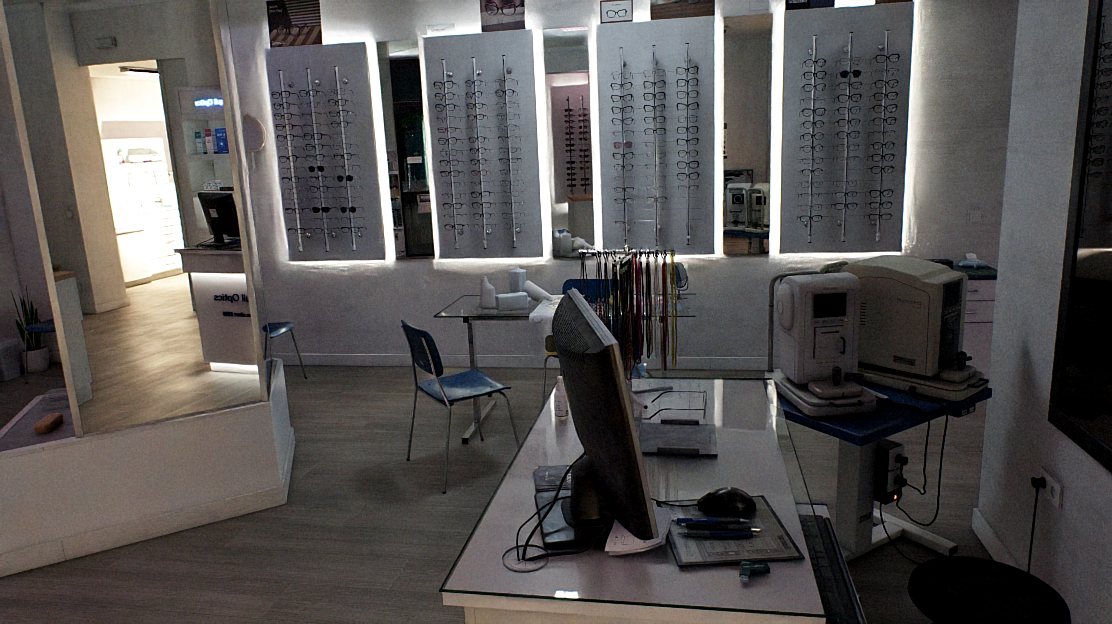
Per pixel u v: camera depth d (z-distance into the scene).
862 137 5.012
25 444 3.273
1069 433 2.399
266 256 6.070
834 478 3.788
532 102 5.345
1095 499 2.275
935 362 2.780
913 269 2.829
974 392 2.796
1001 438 2.978
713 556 1.300
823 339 2.729
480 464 4.141
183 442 3.510
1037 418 2.662
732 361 5.569
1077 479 2.382
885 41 4.743
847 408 2.645
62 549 3.321
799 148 5.097
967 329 4.843
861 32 4.878
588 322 1.308
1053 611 1.594
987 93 4.905
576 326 1.341
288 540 3.423
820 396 2.661
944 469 3.831
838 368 2.682
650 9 5.083
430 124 5.509
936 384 2.769
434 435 4.583
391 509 3.673
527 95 5.340
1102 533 2.236
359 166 5.625
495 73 5.347
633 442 1.188
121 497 3.418
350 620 2.822
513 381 5.546
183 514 3.548
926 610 1.653
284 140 5.735
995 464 3.040
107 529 3.397
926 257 5.189
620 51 5.030
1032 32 2.686
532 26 5.319
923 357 2.787
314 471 4.146
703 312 5.544
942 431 4.303
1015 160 2.836
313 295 6.071
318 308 6.088
